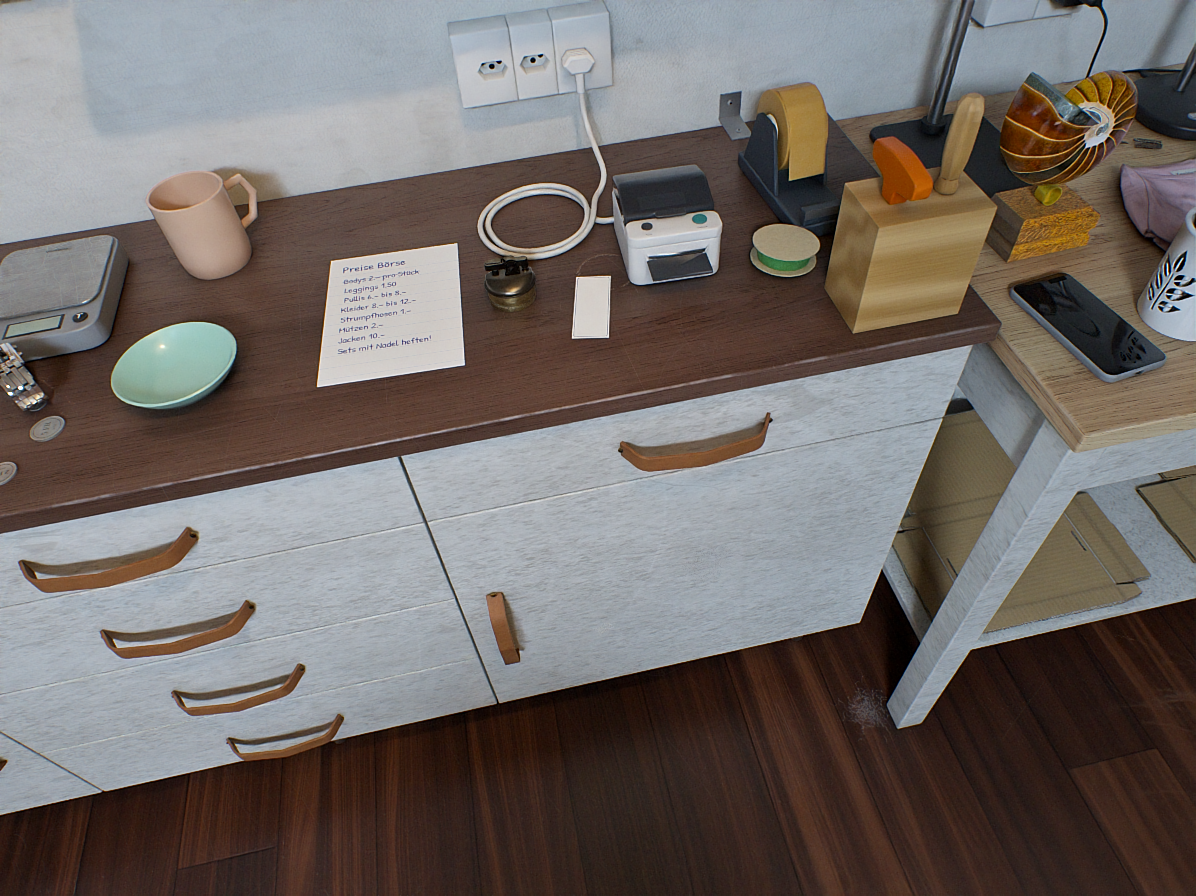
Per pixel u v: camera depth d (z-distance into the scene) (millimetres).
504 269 834
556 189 977
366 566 892
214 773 1363
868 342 778
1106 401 737
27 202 972
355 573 897
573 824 1275
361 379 787
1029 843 1218
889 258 722
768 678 1413
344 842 1278
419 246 928
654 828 1264
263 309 869
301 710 1118
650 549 988
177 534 786
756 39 1005
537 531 909
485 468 807
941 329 784
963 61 1087
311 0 871
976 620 1051
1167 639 1415
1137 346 767
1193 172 947
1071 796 1257
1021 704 1356
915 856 1216
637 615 1111
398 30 912
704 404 802
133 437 755
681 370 769
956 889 1184
